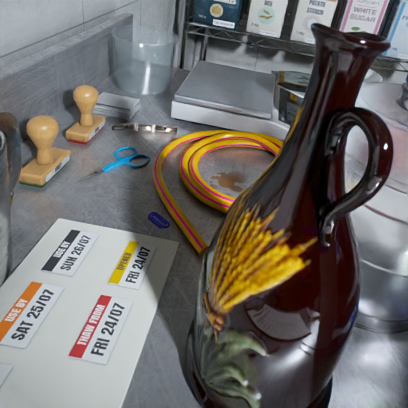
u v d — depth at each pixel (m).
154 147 0.557
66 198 0.438
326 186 0.214
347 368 0.320
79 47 0.619
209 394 0.271
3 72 0.471
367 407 0.298
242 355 0.235
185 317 0.333
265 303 0.221
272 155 0.588
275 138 0.587
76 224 0.402
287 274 0.215
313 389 0.249
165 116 0.647
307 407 0.263
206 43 1.755
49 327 0.309
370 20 1.183
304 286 0.217
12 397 0.268
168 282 0.360
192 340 0.300
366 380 0.315
